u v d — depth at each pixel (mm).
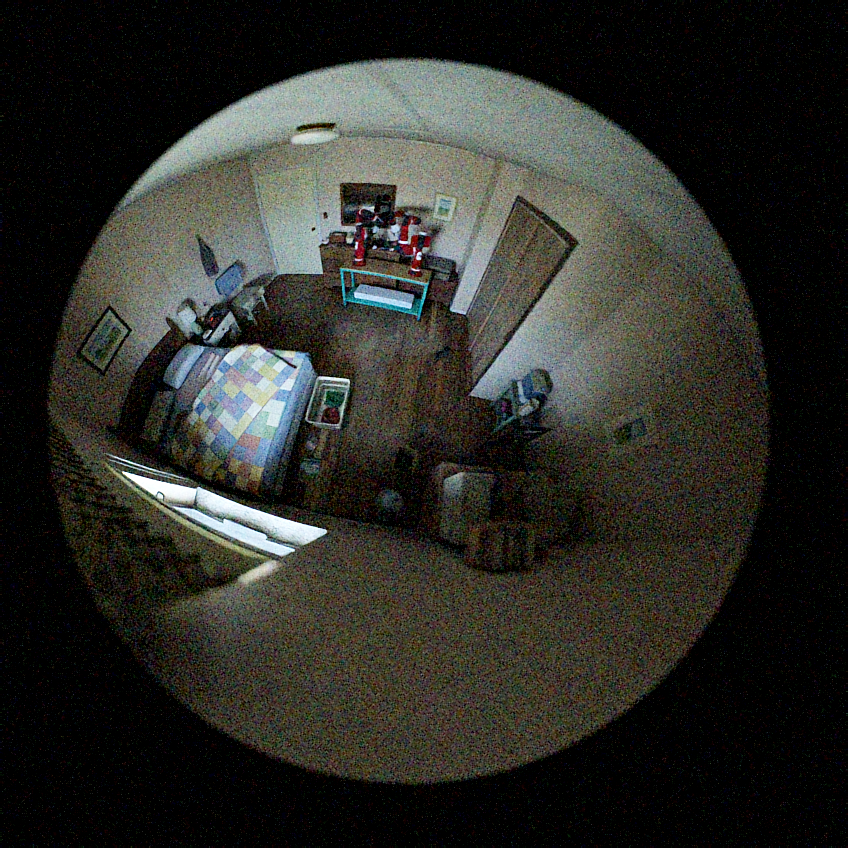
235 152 587
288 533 1024
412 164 1574
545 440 1945
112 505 114
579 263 921
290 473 2034
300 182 1716
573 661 129
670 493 613
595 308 1173
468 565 769
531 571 635
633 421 970
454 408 2605
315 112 228
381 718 80
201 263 1537
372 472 2176
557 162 385
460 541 1012
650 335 817
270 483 1539
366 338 2845
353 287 3064
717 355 355
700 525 371
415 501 2121
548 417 1952
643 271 727
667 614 114
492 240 2096
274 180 1587
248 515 1013
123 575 53
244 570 303
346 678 132
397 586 483
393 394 2559
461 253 2785
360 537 1169
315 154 1348
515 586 492
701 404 481
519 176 1237
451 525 1156
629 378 1021
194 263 1431
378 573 572
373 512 2021
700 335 445
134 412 1145
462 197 1939
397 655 194
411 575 595
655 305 732
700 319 423
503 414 2428
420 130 617
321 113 250
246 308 2320
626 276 832
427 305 3311
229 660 92
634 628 135
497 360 2011
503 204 1614
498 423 2410
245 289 2410
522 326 1558
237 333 2447
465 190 1835
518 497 1518
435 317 3212
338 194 1981
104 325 591
